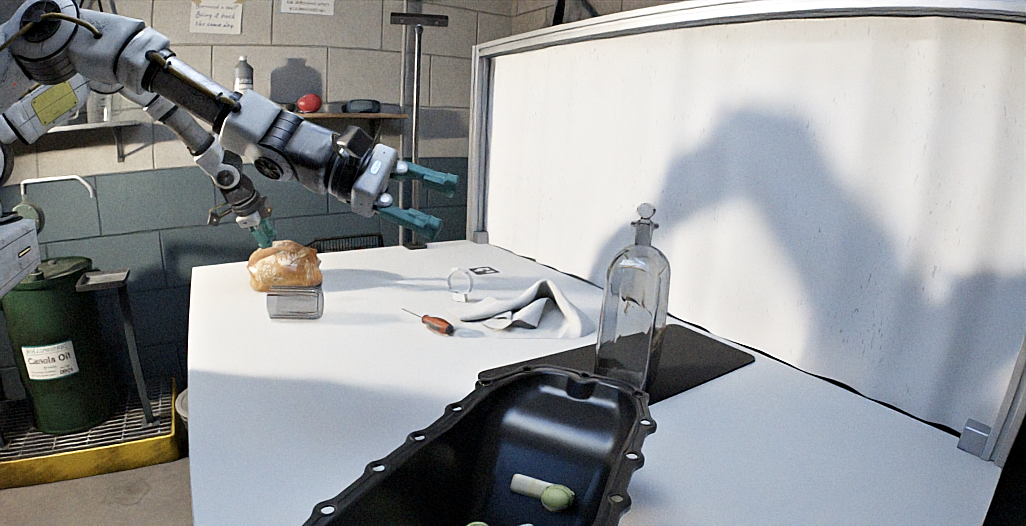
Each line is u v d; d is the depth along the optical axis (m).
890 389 0.678
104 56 0.410
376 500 0.342
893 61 0.612
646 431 0.425
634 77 1.062
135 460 1.485
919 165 0.603
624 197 1.142
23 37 0.350
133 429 1.529
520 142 1.465
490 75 1.559
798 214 0.796
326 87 2.079
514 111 1.470
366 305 1.041
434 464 0.407
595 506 0.421
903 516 0.438
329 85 2.084
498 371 0.774
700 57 0.917
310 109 1.908
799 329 0.811
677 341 0.914
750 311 0.895
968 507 0.430
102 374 1.546
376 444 0.577
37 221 1.254
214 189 1.923
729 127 0.888
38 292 1.282
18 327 1.271
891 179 0.653
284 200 2.108
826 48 0.699
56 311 1.340
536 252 1.457
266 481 0.489
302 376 0.724
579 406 0.498
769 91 0.798
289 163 0.524
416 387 0.719
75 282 1.406
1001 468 0.486
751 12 0.751
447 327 0.897
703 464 0.559
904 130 0.622
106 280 1.416
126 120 1.502
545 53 1.320
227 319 0.917
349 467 0.530
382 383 0.724
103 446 1.421
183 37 1.683
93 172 1.617
